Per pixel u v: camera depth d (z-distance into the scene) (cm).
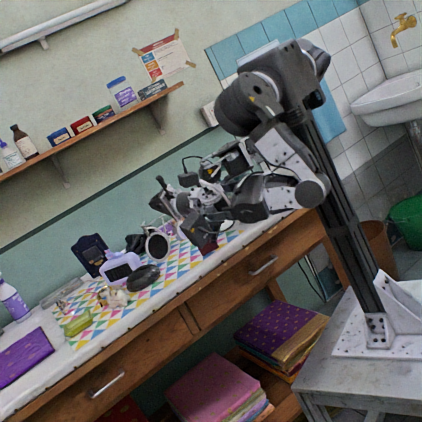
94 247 165.3
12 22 171.3
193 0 202.2
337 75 236.7
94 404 118.9
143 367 124.3
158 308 122.7
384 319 114.4
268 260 140.5
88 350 114.9
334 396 112.2
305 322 173.5
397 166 256.7
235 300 135.9
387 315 115.3
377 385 106.1
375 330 118.9
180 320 128.6
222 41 208.0
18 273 174.7
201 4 203.9
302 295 232.1
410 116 207.0
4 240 172.3
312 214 147.2
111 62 187.5
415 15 219.1
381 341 115.7
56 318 149.2
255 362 183.2
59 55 178.8
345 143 240.3
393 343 114.5
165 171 198.8
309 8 228.0
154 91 182.3
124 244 192.0
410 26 223.1
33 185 176.1
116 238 190.5
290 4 224.0
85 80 183.3
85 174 184.4
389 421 154.8
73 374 113.7
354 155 243.2
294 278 229.7
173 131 199.9
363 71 244.2
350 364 116.7
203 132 206.0
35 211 176.7
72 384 116.4
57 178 179.8
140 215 194.6
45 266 178.8
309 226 146.8
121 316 122.6
